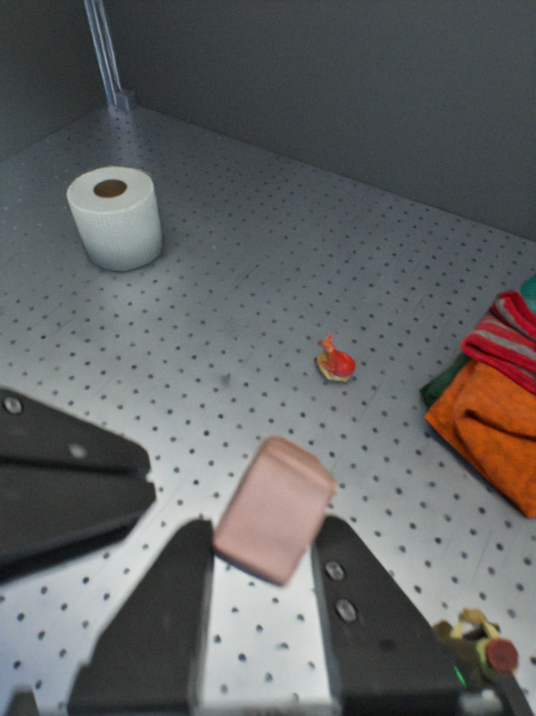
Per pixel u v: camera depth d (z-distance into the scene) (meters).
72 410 0.563
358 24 0.681
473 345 0.535
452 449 0.535
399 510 0.494
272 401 0.571
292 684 0.405
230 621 0.432
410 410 0.565
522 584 0.452
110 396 0.574
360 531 0.481
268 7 0.732
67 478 0.185
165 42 0.869
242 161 0.880
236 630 0.428
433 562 0.463
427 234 0.758
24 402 0.200
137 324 0.643
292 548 0.197
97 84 0.971
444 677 0.144
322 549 0.201
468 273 0.705
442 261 0.720
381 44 0.682
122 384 0.585
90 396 0.574
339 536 0.208
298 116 0.824
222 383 0.586
